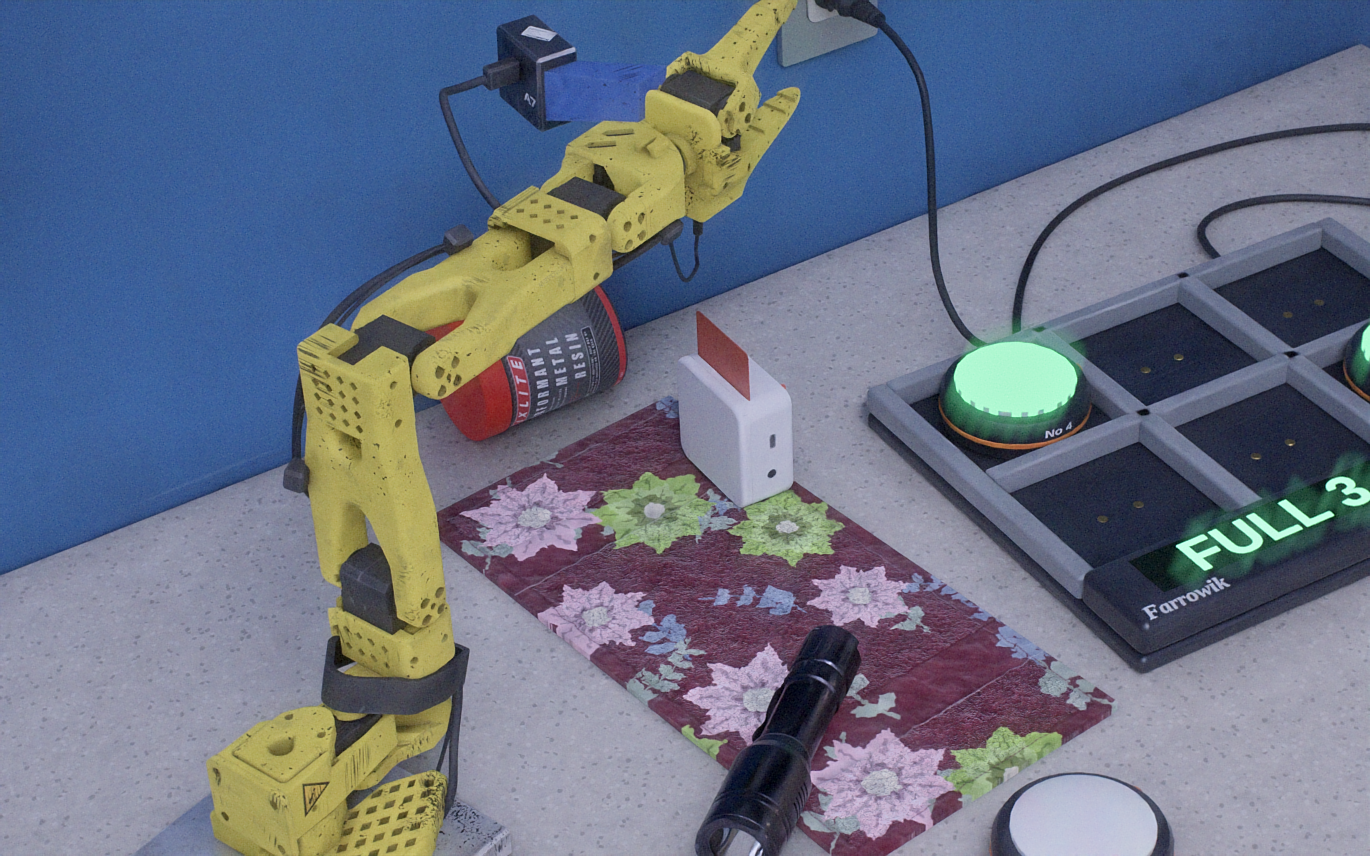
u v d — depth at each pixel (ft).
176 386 5.046
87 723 4.685
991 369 5.118
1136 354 5.349
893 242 5.784
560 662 4.756
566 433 5.292
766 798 4.270
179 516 5.137
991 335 5.493
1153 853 4.199
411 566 4.116
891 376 5.395
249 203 4.937
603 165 4.391
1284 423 5.148
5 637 4.878
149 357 4.982
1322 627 4.739
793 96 4.670
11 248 4.716
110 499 5.090
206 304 4.993
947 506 5.057
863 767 4.492
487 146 5.165
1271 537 4.763
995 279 5.654
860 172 5.726
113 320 4.901
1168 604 4.635
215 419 5.131
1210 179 5.929
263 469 5.251
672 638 4.769
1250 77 6.248
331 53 4.876
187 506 5.161
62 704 4.727
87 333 4.885
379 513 4.085
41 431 4.933
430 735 4.398
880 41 5.577
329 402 4.026
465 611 4.878
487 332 4.071
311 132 4.935
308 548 5.042
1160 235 5.759
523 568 4.946
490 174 5.201
